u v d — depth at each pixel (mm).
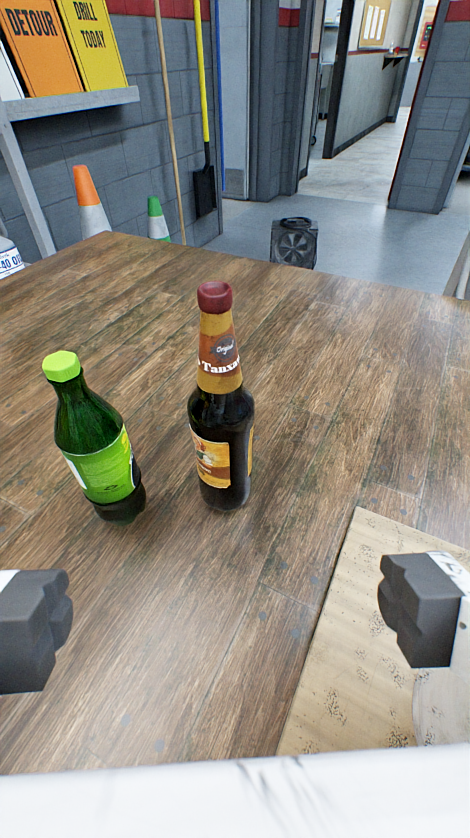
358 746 291
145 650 349
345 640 343
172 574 399
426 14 9631
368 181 4230
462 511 449
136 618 369
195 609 374
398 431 543
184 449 523
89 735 306
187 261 982
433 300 818
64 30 1497
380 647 339
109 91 1621
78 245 1070
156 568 404
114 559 411
